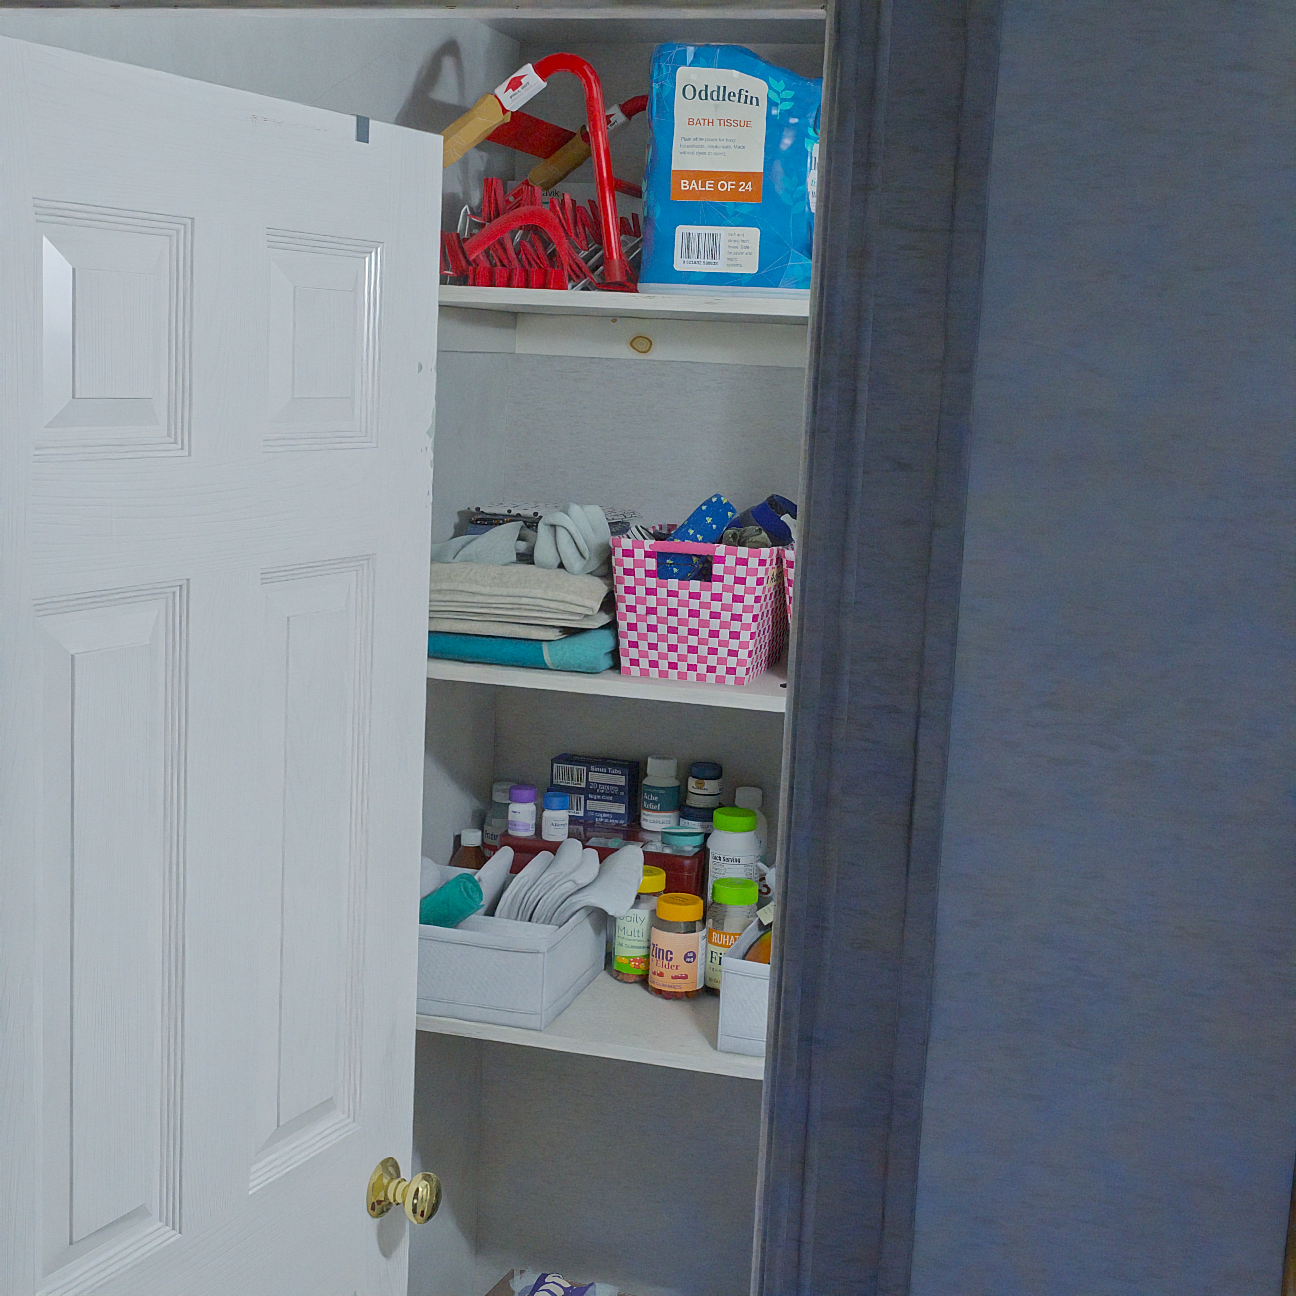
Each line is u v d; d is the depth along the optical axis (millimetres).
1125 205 1061
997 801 1124
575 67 2356
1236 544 1069
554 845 2865
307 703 1896
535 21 2771
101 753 1630
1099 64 1055
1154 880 1106
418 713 2085
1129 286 1066
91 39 1858
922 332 1086
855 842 1136
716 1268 3151
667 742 3054
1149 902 1108
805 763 1133
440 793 2923
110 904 1661
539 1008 2515
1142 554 1084
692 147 2315
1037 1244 1153
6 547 1502
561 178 2766
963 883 1136
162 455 1663
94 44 1864
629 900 2655
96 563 1597
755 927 2630
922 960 1129
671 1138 3142
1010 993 1137
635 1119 3155
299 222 1799
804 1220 1174
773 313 2305
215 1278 1858
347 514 1922
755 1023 2458
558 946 2545
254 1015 1893
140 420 1645
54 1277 1666
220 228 1696
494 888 2716
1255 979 1098
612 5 1168
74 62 1512
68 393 1554
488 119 2389
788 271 2304
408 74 2579
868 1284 1170
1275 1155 1108
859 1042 1151
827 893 1142
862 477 1106
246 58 2153
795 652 1144
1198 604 1079
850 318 1096
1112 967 1119
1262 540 1065
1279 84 1032
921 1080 1141
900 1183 1151
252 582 1793
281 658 1858
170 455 1672
